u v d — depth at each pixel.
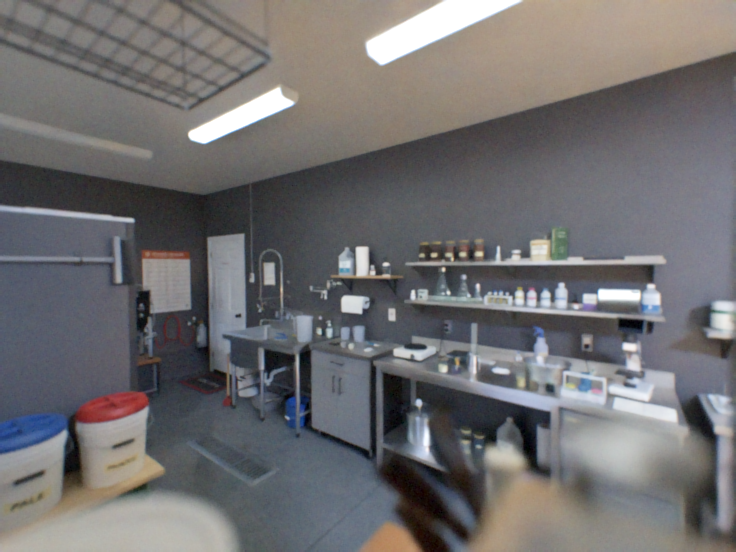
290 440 3.216
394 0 1.480
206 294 5.434
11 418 1.729
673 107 2.036
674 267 2.049
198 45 1.778
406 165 3.134
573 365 2.358
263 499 2.418
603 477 0.235
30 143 3.210
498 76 2.067
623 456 0.236
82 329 1.931
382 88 2.189
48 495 1.605
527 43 1.772
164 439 3.273
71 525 0.414
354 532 2.116
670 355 2.072
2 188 3.717
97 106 2.460
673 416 1.666
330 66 1.951
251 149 3.311
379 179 3.323
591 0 1.503
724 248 1.926
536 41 1.758
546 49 1.823
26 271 1.756
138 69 1.999
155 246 4.859
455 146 2.843
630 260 1.985
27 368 1.767
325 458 2.912
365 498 2.416
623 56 1.901
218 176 4.295
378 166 3.326
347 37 1.710
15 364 1.734
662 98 2.063
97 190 4.340
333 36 1.703
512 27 1.653
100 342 1.995
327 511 2.294
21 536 0.393
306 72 2.011
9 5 1.546
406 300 2.884
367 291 3.455
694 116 1.984
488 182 2.686
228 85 1.200
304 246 4.009
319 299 3.882
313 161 3.683
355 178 3.506
